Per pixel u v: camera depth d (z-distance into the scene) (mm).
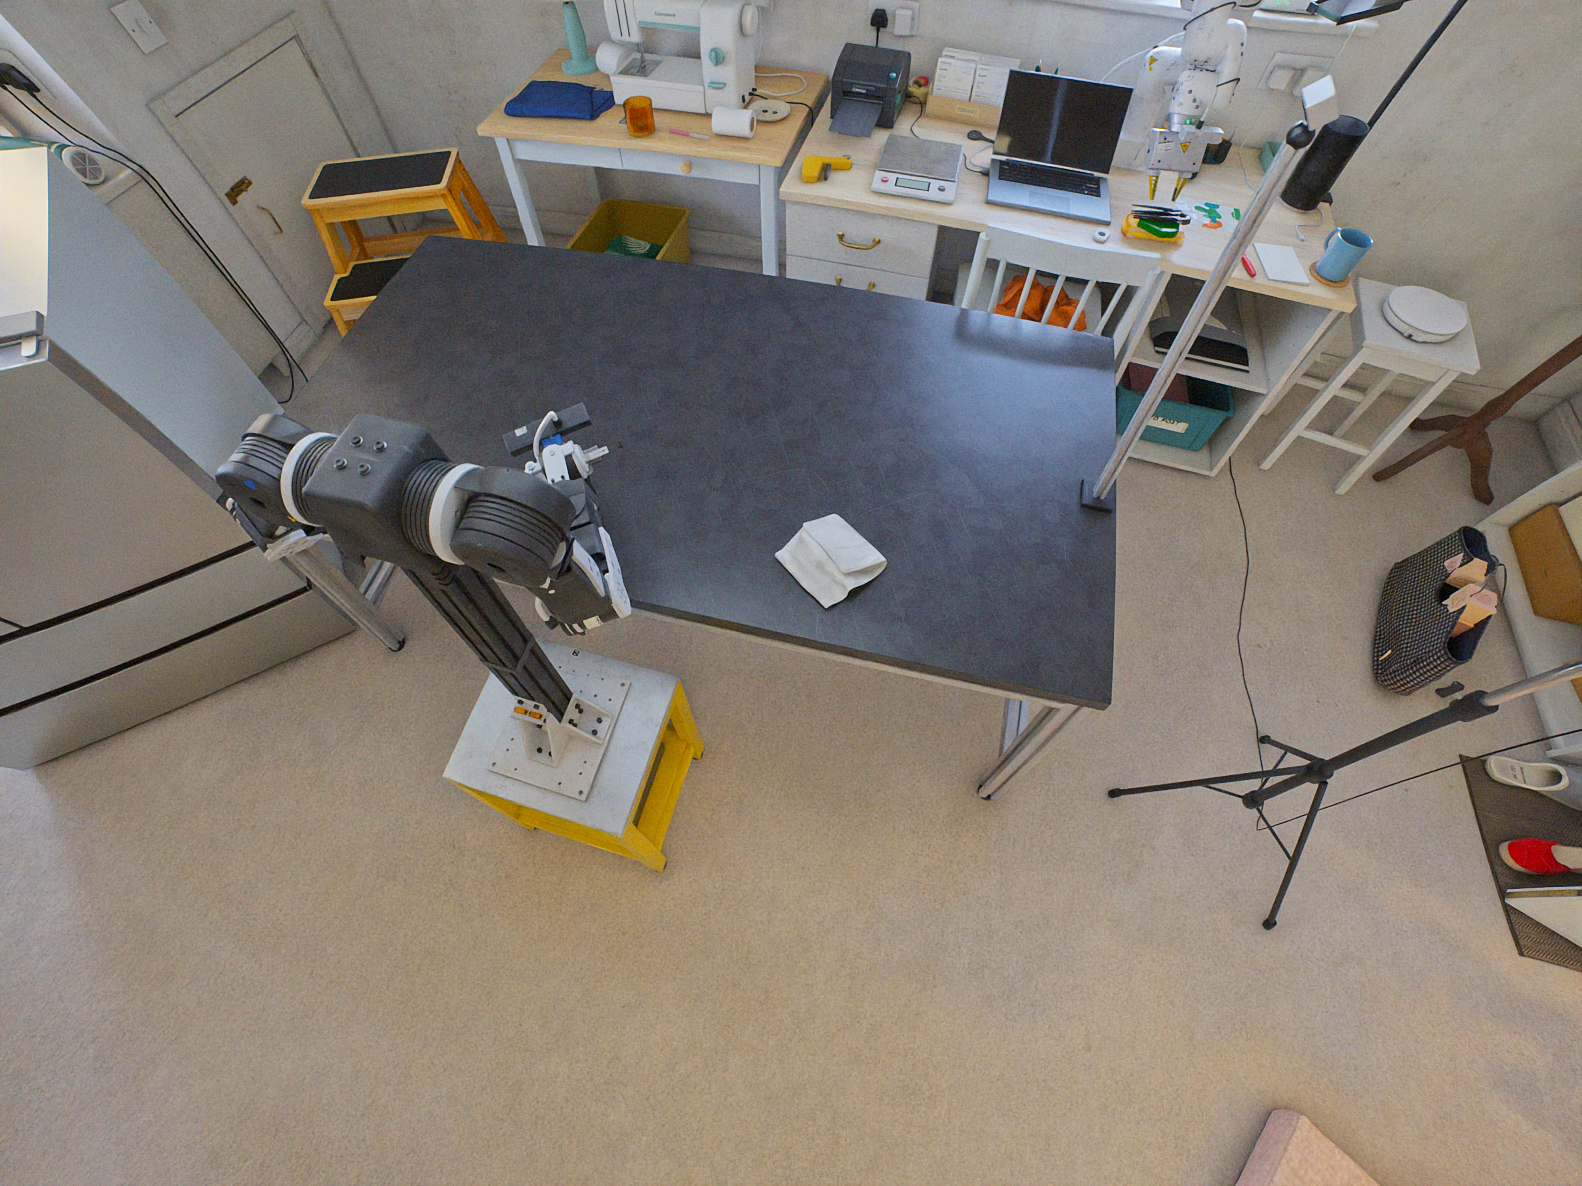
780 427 1385
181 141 1925
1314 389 2459
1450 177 1875
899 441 1370
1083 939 1567
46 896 1584
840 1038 1470
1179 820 1700
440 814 1700
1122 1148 1358
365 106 2495
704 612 1187
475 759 1298
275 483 705
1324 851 1653
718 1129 1379
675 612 1199
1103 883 1629
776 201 1979
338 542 740
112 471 1244
